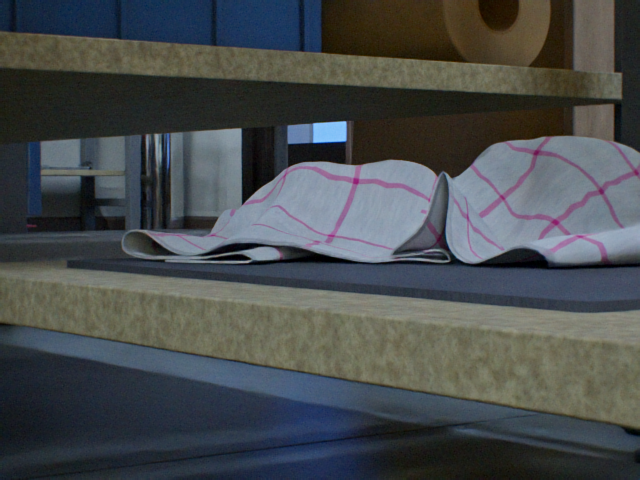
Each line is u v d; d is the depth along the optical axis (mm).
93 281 506
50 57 741
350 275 488
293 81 830
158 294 454
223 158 5510
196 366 1443
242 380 1335
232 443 1000
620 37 1032
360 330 373
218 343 427
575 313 369
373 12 1030
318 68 840
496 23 1025
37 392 1257
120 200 5317
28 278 529
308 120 1262
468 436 1027
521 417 1113
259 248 572
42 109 1088
